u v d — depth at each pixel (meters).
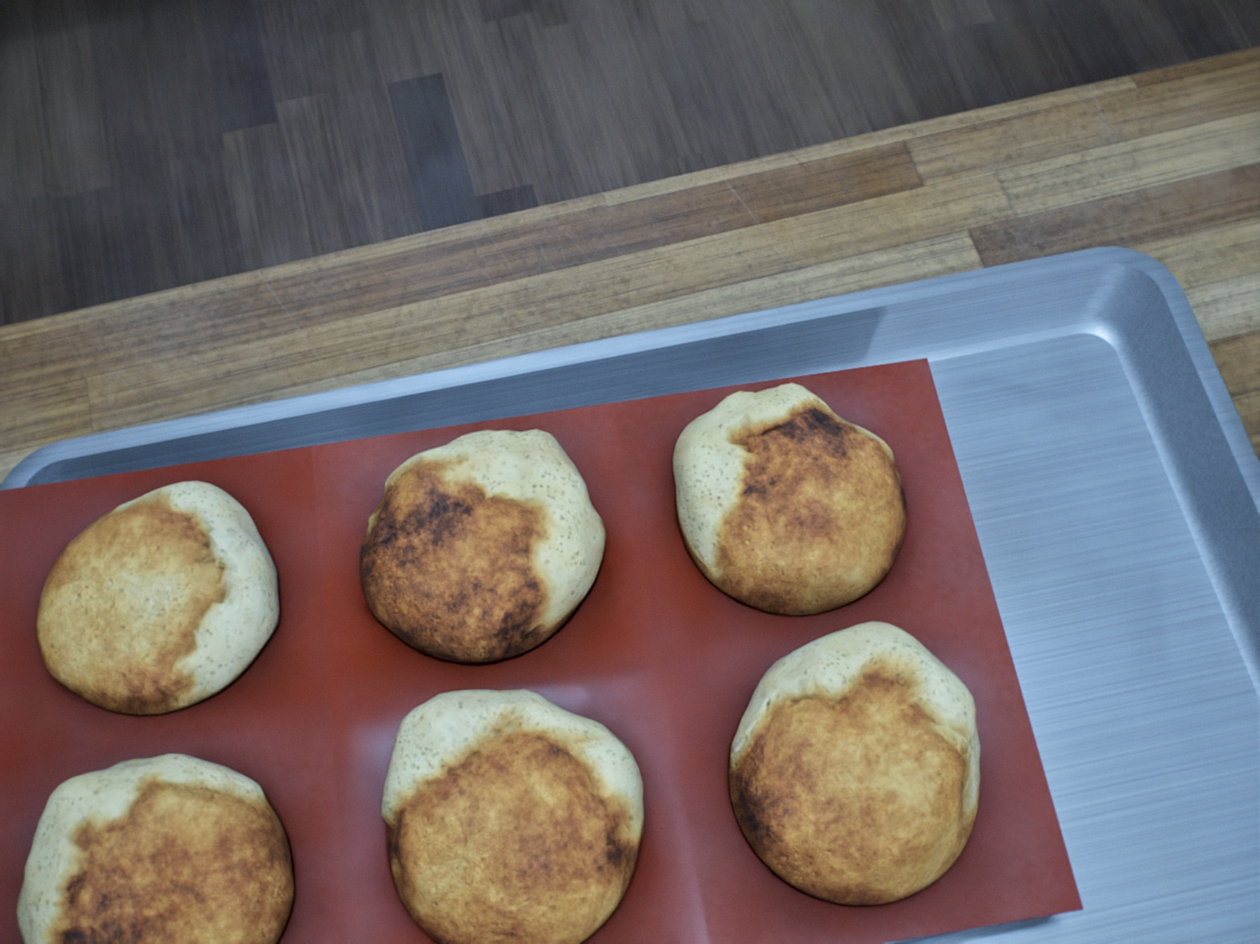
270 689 0.431
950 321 0.514
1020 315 0.519
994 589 0.484
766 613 0.441
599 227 0.548
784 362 0.513
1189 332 0.498
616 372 0.501
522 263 0.542
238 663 0.427
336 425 0.493
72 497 0.459
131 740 0.425
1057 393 0.515
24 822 0.415
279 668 0.434
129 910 0.383
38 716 0.428
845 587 0.433
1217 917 0.438
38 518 0.456
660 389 0.510
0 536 0.453
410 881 0.395
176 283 1.632
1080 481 0.500
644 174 1.691
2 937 0.401
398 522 0.432
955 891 0.405
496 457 0.438
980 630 0.438
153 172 1.698
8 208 1.677
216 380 0.521
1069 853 0.446
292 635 0.439
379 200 1.678
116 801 0.395
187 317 0.533
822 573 0.430
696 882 0.406
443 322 0.531
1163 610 0.480
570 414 0.470
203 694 0.426
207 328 0.531
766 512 0.432
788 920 0.402
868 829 0.393
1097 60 1.759
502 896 0.388
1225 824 0.450
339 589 0.445
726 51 1.769
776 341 0.505
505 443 0.444
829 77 1.751
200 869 0.389
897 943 0.435
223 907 0.387
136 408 0.517
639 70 1.758
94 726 0.427
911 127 0.567
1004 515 0.495
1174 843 0.447
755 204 0.552
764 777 0.401
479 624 0.424
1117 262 0.510
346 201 1.678
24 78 1.759
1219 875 0.443
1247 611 0.475
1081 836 0.449
